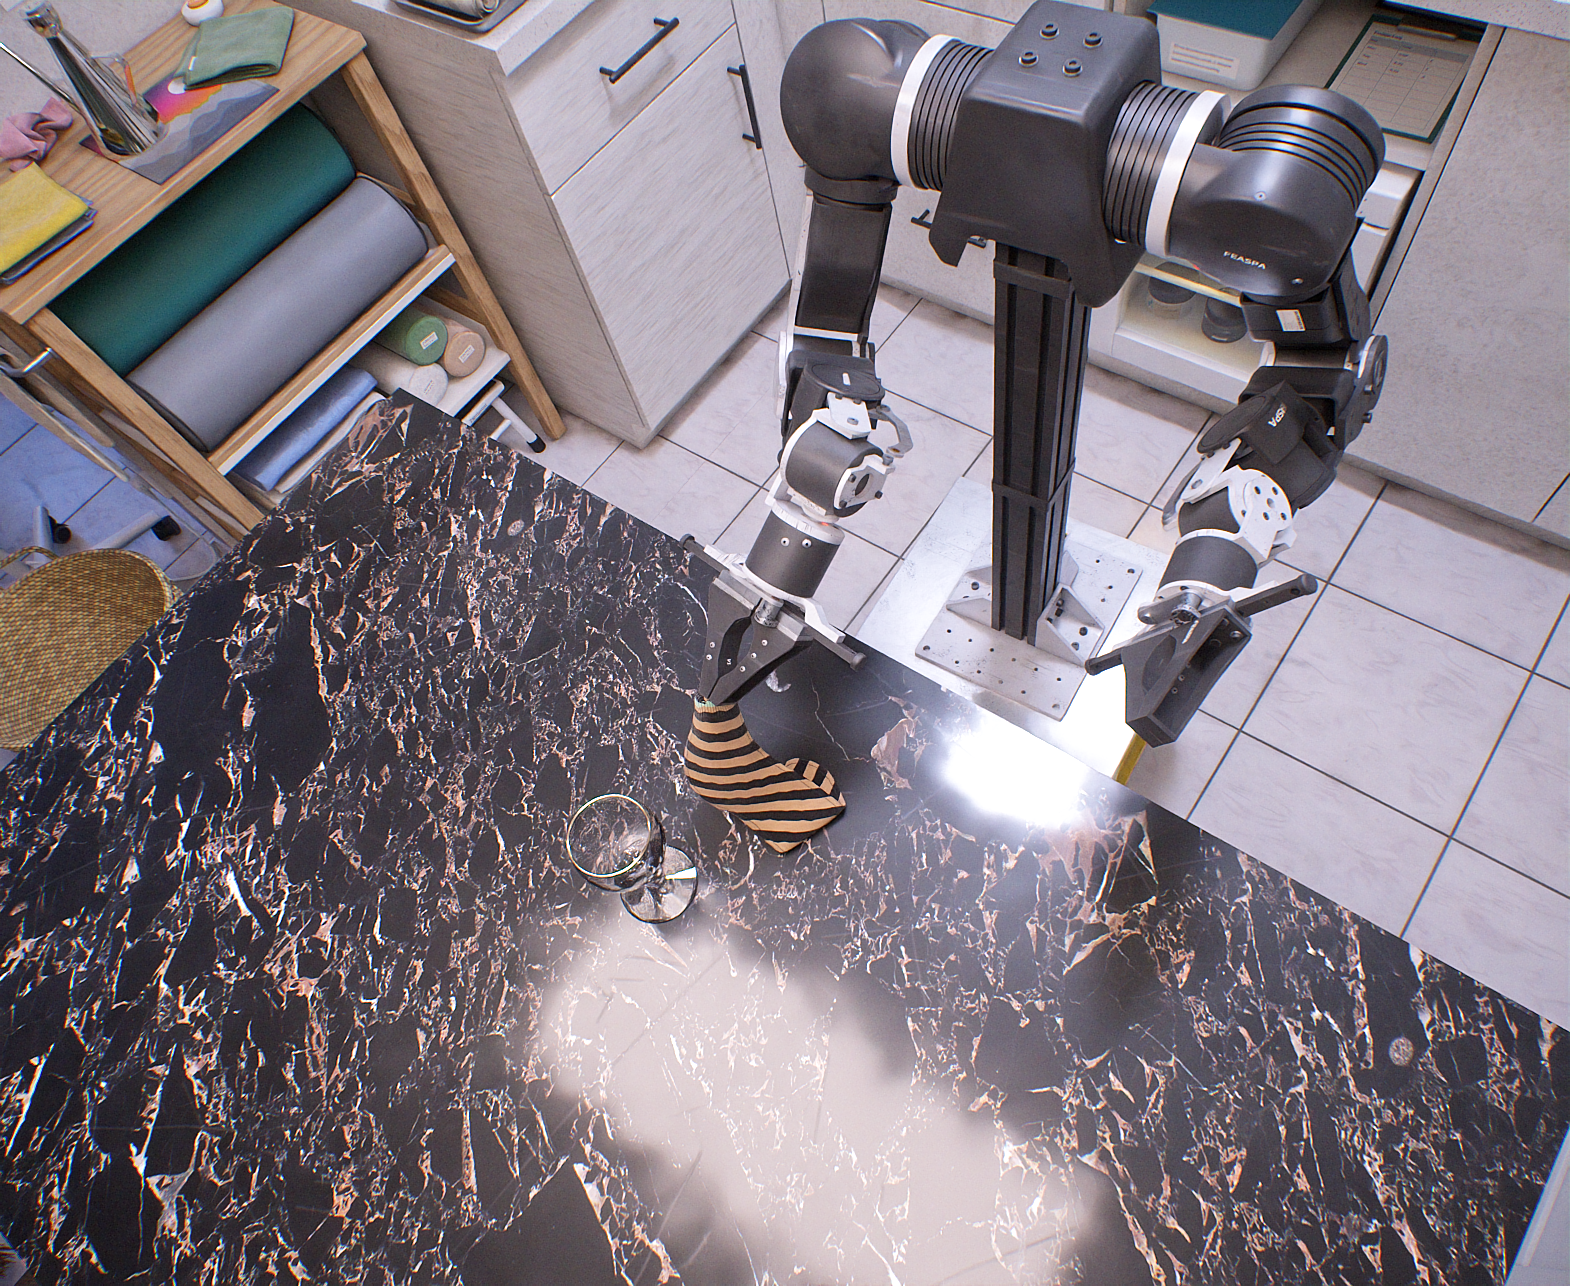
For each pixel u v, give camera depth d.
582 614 1.063
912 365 2.200
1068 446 1.025
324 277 1.652
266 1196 0.844
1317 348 0.838
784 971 0.865
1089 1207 0.753
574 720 1.006
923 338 2.231
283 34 1.501
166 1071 0.905
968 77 0.721
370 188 1.691
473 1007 0.890
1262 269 0.685
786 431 0.875
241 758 1.044
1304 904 0.827
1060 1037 0.809
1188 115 0.662
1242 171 0.644
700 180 1.858
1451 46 1.461
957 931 0.858
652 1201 0.799
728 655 0.800
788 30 1.830
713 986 0.868
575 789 0.972
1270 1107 0.765
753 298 2.154
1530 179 1.299
